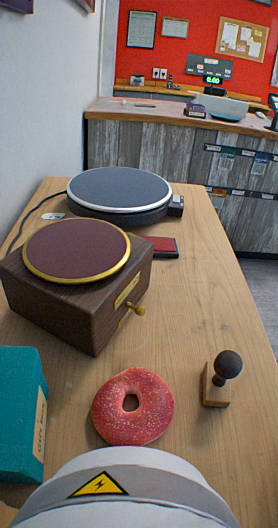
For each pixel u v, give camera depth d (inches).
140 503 2.06
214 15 97.80
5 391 8.34
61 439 10.16
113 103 60.30
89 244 13.79
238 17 97.70
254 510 8.22
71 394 11.83
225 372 10.72
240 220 68.33
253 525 7.75
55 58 28.87
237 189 62.76
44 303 12.40
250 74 114.51
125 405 11.70
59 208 24.50
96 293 11.96
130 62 111.93
